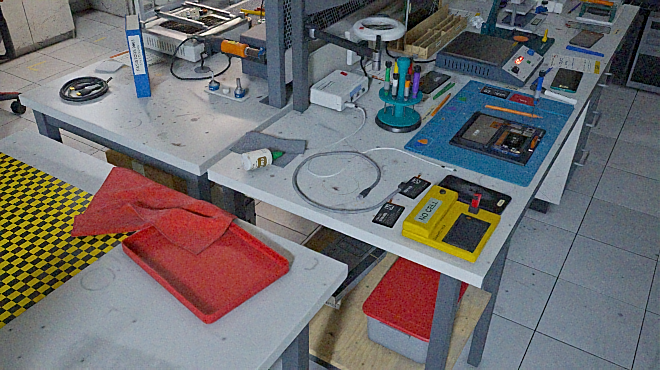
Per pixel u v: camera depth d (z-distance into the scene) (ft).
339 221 3.914
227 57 6.099
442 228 3.760
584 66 6.043
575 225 8.034
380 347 4.966
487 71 5.691
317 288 3.307
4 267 3.402
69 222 3.747
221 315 3.098
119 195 3.963
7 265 3.416
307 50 4.891
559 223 8.065
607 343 6.372
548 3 7.346
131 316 3.118
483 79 5.758
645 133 10.136
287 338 3.049
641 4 11.216
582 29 6.928
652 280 7.190
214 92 5.394
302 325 3.165
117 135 4.803
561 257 7.497
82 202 3.921
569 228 7.979
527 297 6.914
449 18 6.830
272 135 4.813
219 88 5.460
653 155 9.551
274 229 7.863
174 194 3.989
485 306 5.411
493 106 5.214
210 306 3.171
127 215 3.790
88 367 2.849
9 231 3.665
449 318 3.899
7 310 3.135
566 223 8.067
